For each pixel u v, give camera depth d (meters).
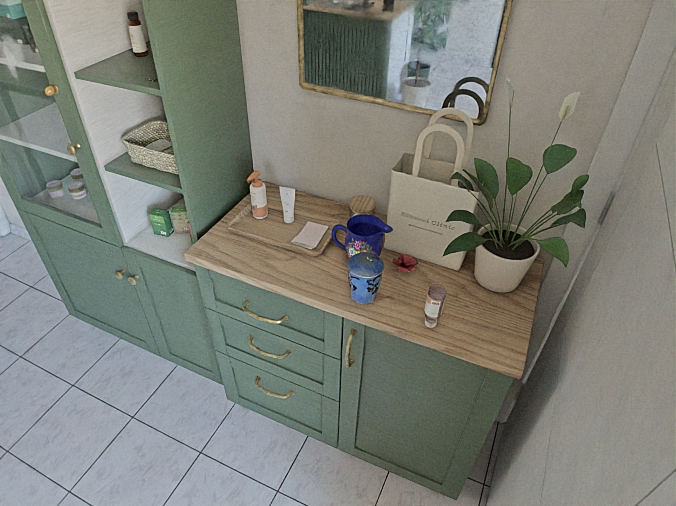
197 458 1.720
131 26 1.247
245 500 1.610
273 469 1.697
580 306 1.140
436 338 1.091
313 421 1.620
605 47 0.973
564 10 0.965
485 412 1.187
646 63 0.947
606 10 0.933
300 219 1.416
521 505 1.072
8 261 2.505
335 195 1.531
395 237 1.291
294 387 1.519
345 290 1.204
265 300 1.309
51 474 1.651
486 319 1.138
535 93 1.090
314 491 1.640
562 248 0.940
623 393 0.663
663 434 0.499
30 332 2.141
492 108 1.154
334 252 1.315
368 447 1.568
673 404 0.499
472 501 1.621
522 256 1.151
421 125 1.261
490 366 1.054
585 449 0.751
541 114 1.113
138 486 1.633
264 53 1.328
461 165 1.081
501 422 1.847
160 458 1.714
